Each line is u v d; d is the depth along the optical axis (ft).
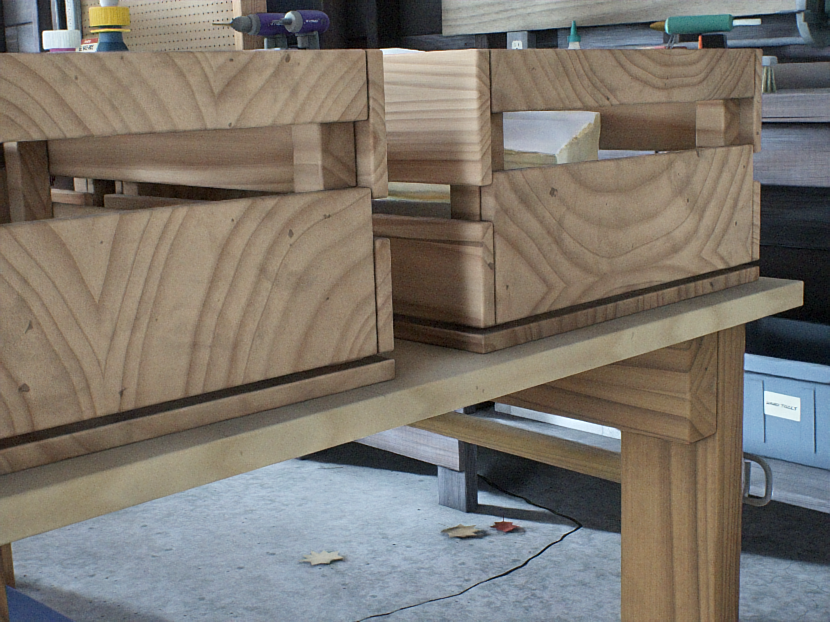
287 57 1.845
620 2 9.445
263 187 2.223
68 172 2.799
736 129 2.866
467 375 2.105
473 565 7.742
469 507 8.709
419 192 2.702
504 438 3.810
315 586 7.494
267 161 2.202
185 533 8.463
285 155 2.158
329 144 1.966
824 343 8.069
